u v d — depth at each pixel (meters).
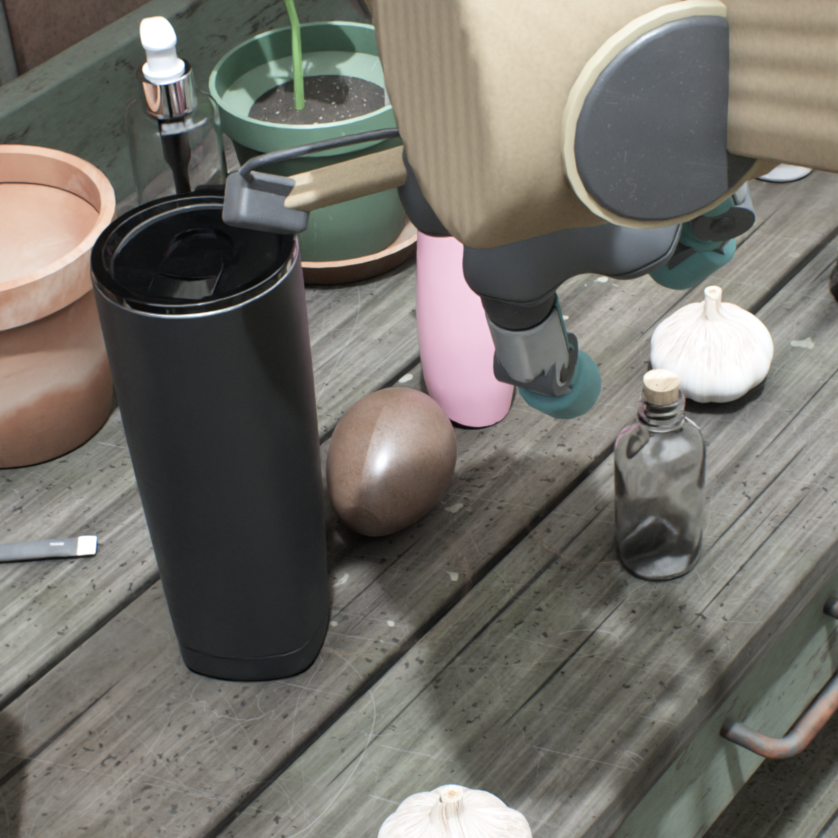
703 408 0.965
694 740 0.896
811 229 1.081
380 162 0.644
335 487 0.880
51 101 1.083
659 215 0.432
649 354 1.002
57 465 0.963
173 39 0.939
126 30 1.123
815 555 0.879
